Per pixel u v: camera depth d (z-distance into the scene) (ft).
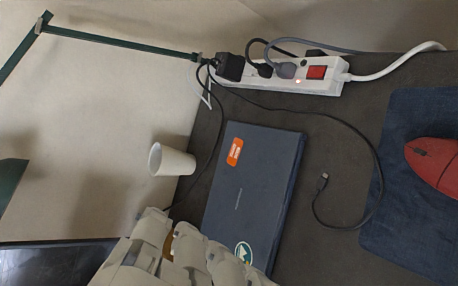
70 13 1.845
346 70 1.345
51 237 2.078
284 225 1.484
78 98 1.982
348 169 1.259
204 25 2.434
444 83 1.027
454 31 2.057
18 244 1.453
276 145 1.551
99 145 2.136
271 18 2.753
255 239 1.541
